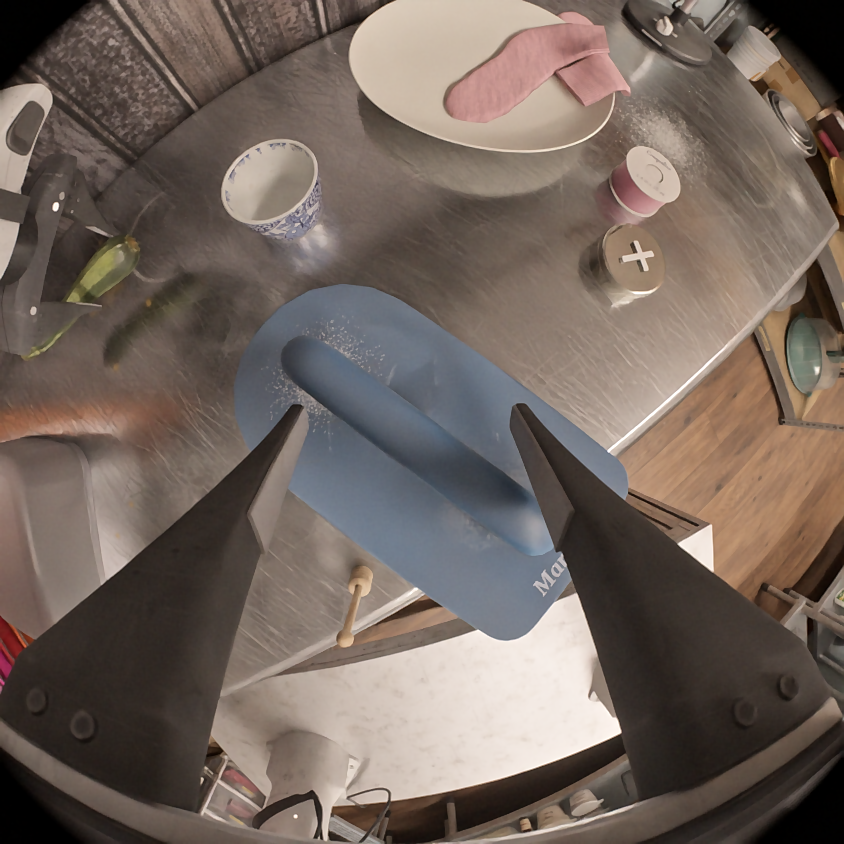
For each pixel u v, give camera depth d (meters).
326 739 0.543
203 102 0.303
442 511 0.130
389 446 0.097
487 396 0.134
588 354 0.330
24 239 0.124
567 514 0.070
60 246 0.301
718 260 0.325
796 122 0.565
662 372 0.333
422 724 0.548
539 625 0.536
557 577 0.126
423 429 0.096
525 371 0.329
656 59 0.298
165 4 0.149
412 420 0.097
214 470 0.329
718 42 0.573
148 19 0.153
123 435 0.324
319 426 0.135
